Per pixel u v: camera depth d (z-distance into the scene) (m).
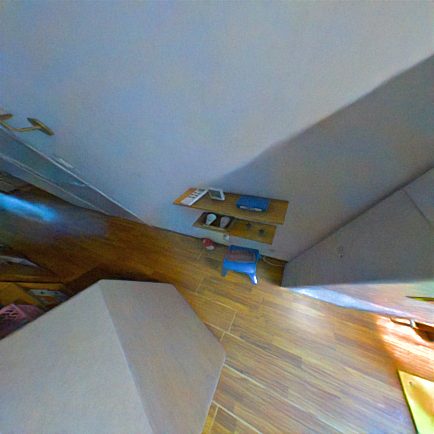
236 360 0.938
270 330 1.039
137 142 0.534
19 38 0.339
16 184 3.310
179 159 0.545
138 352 0.500
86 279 1.477
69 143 0.698
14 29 0.325
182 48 0.264
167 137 0.466
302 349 0.950
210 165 0.520
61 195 2.096
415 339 0.940
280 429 0.735
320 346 0.953
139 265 1.549
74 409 0.383
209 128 0.390
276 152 0.391
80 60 0.339
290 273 1.081
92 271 1.543
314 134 0.322
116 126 0.495
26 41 0.340
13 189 3.304
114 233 1.971
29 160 1.174
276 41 0.222
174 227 1.613
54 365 0.453
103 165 0.793
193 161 0.530
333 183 0.421
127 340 0.510
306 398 0.801
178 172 0.624
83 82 0.387
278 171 0.446
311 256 0.772
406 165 0.319
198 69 0.284
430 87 0.215
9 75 0.445
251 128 0.354
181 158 0.536
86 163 0.840
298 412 0.769
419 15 0.171
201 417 0.462
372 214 0.411
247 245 1.318
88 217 2.314
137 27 0.258
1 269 1.176
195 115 0.370
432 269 0.230
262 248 1.251
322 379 0.847
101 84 0.376
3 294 1.030
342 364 0.885
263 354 0.948
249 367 0.909
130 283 0.842
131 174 0.783
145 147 0.545
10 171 1.727
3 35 0.344
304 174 0.426
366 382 0.825
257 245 1.218
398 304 0.435
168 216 1.291
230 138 0.397
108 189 1.145
